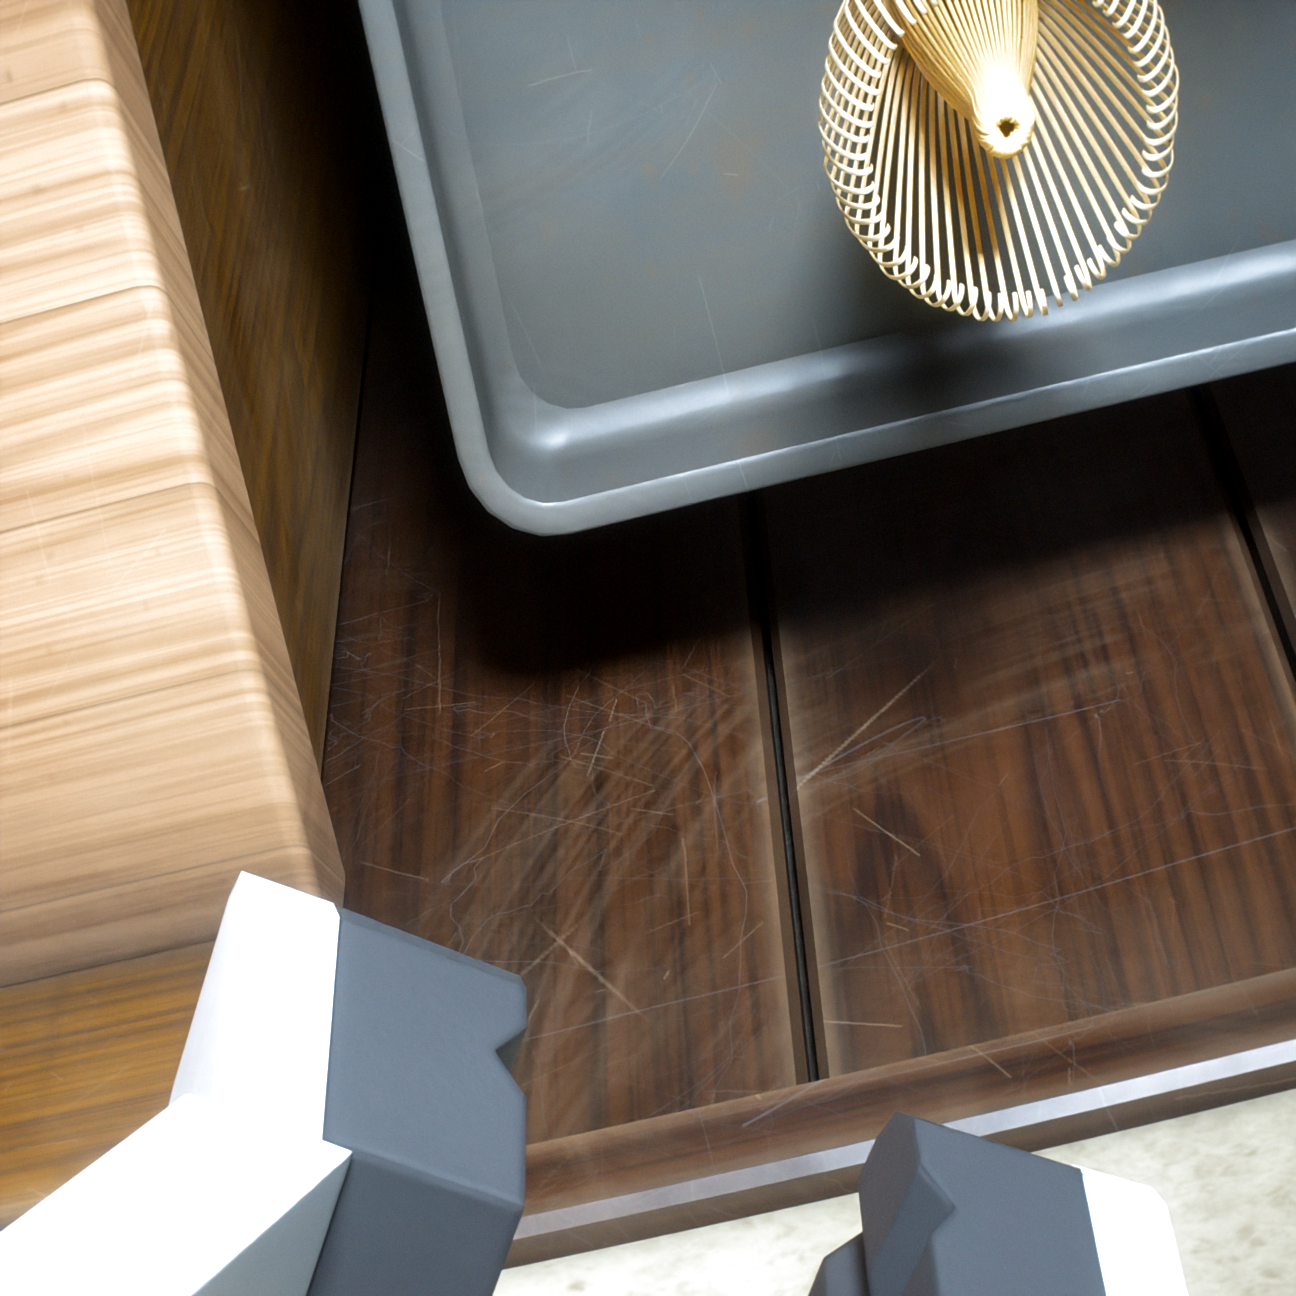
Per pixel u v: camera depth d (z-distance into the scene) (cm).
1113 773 55.3
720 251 55.6
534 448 56.9
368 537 68.8
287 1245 12.2
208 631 51.7
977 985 51.6
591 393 56.8
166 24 56.3
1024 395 54.9
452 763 60.8
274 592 58.5
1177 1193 46.6
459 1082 13.1
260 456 59.2
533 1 53.4
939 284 46.2
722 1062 51.6
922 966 52.3
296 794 53.6
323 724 61.5
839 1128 48.6
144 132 49.3
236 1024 12.8
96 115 47.5
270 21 68.3
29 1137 50.9
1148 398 65.5
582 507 55.6
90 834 53.4
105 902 54.1
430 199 52.9
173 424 49.9
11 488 50.4
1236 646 57.5
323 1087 12.7
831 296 56.1
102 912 54.2
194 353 50.7
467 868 57.8
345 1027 13.1
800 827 56.4
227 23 62.8
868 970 52.6
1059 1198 14.2
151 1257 11.4
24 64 47.0
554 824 58.3
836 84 43.8
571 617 64.0
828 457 55.3
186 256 51.3
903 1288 14.2
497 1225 12.7
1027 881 53.5
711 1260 48.0
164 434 50.0
